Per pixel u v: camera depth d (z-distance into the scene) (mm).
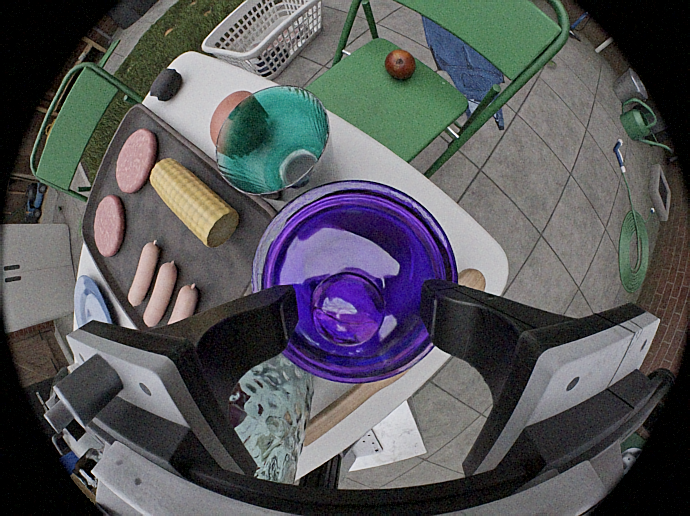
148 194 231
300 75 877
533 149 824
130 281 246
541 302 894
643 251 758
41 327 1097
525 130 817
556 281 877
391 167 211
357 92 454
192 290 221
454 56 791
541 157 823
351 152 212
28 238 642
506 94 304
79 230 1039
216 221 182
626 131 683
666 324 477
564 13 103
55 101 181
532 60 215
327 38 842
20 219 983
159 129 221
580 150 784
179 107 219
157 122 205
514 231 877
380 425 505
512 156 841
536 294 893
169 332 52
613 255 818
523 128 817
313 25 744
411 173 210
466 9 212
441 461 1022
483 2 181
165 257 236
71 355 1300
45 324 1165
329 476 350
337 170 215
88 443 261
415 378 229
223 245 228
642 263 769
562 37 141
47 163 263
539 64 212
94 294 252
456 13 230
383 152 210
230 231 216
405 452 511
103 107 328
